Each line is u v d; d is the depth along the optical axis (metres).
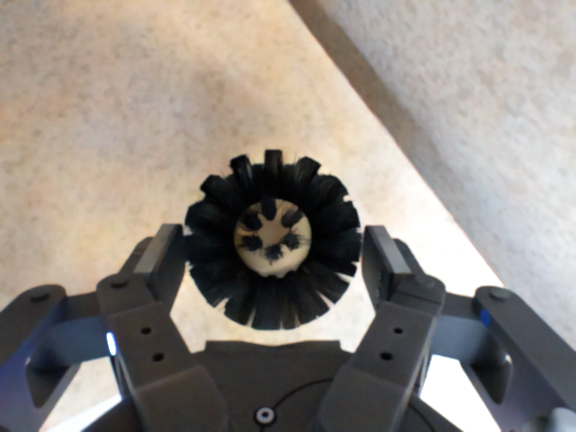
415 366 0.081
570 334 0.279
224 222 0.151
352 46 0.324
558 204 0.222
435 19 0.227
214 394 0.070
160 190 0.269
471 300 0.119
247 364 0.089
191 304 0.251
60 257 0.258
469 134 0.256
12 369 0.089
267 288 0.139
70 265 0.257
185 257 0.146
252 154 0.274
